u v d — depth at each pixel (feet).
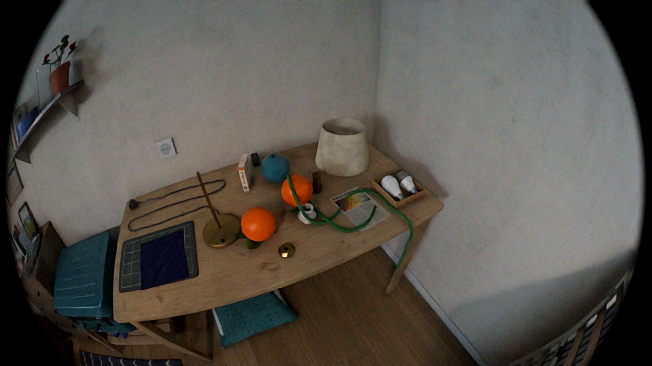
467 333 2.791
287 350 3.151
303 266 1.933
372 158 3.297
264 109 3.012
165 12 1.498
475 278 2.635
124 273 1.563
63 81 0.726
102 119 1.724
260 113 3.018
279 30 2.422
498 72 1.624
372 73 3.434
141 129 2.205
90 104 1.466
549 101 1.143
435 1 1.853
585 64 0.459
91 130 1.656
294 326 3.554
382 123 3.851
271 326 3.386
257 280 1.797
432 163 3.068
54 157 1.205
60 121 1.106
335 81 3.248
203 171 3.060
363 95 3.616
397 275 3.532
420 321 3.498
